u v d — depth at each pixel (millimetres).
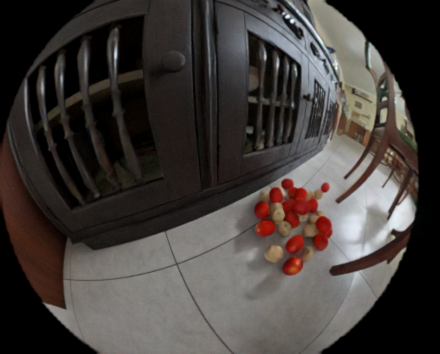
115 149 475
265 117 823
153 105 143
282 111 277
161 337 69
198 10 58
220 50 127
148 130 519
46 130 52
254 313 129
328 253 195
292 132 365
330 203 351
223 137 232
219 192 320
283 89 238
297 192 335
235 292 183
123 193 189
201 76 146
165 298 166
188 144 206
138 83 175
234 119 220
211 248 285
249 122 781
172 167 215
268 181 461
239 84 180
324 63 221
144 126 498
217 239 306
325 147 932
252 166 330
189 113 176
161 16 51
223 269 235
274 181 495
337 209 316
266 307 135
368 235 142
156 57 101
